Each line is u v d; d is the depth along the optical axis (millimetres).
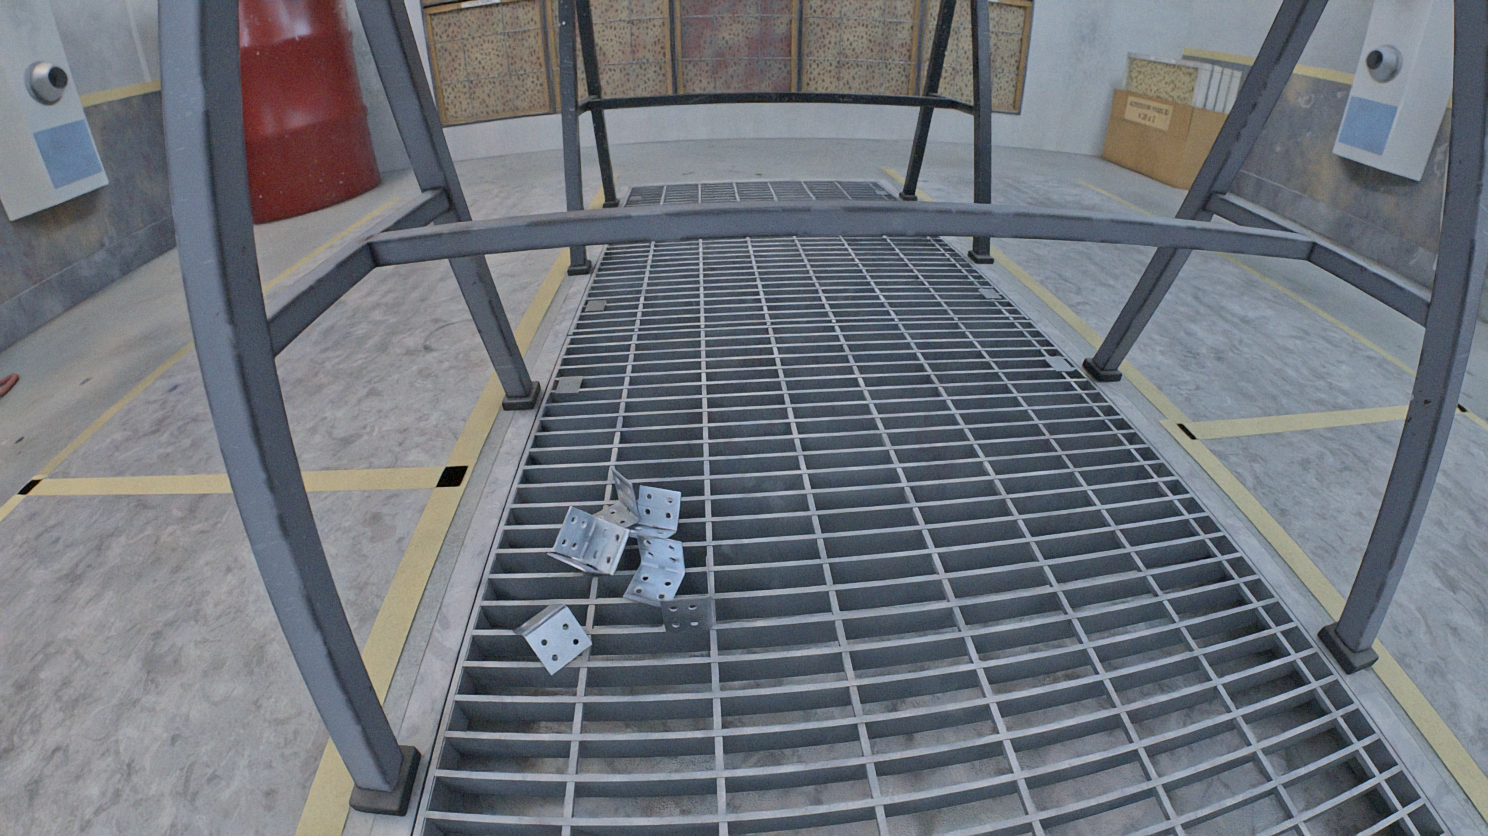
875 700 425
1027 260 1138
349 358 822
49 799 260
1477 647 349
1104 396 720
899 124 2345
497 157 2240
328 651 277
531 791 356
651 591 475
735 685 481
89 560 458
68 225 1148
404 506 556
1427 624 381
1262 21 1684
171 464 602
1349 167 1467
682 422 703
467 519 545
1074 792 384
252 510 248
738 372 775
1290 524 509
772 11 2069
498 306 600
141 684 356
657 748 383
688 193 1575
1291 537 493
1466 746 282
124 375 814
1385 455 596
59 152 999
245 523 249
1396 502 330
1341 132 1370
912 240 1235
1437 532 474
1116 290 1025
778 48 2156
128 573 451
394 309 969
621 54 2119
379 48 361
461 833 333
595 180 1730
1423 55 1044
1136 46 2146
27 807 250
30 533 479
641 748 382
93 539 484
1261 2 1661
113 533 495
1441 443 301
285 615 267
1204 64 1701
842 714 457
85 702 330
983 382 747
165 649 387
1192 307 977
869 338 864
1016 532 554
